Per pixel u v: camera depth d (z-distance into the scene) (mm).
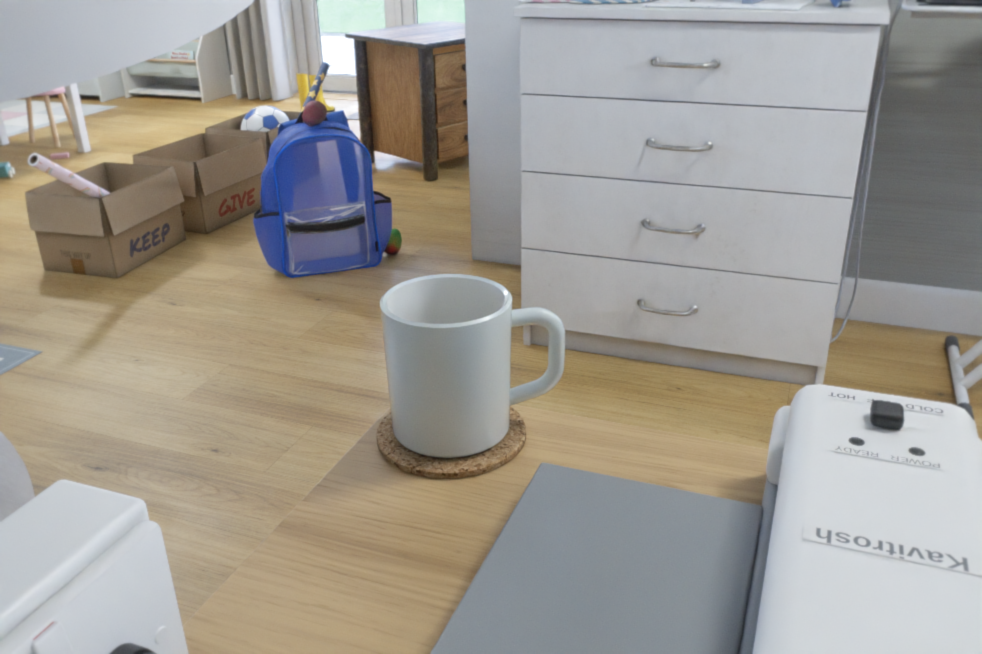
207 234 3244
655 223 2075
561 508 480
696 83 1913
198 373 2260
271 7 5289
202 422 2041
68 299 2718
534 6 1973
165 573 322
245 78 5495
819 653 323
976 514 395
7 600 274
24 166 4196
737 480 539
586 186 2100
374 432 598
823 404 483
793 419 481
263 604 451
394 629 434
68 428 2029
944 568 363
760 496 524
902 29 2147
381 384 2187
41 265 2990
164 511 1738
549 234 2186
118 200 2819
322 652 421
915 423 463
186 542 1651
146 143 4569
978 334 2357
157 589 319
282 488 1800
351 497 532
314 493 537
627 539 455
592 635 396
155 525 316
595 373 2215
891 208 2322
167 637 329
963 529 385
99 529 305
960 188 2243
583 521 469
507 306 537
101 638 296
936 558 368
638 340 2252
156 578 318
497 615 408
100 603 293
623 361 2270
